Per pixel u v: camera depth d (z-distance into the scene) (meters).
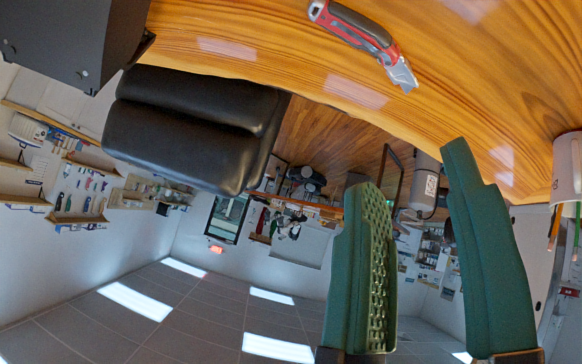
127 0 0.121
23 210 1.231
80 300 2.079
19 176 1.138
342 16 0.166
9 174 1.028
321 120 1.996
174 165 0.504
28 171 1.137
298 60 0.273
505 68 0.148
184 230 5.862
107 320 2.045
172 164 0.503
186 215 5.918
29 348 0.957
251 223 5.594
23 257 1.252
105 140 0.498
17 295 1.145
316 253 6.309
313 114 1.932
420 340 4.295
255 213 6.157
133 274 3.624
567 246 1.397
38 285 1.445
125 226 3.207
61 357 1.136
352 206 0.091
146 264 4.330
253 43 0.260
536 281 1.469
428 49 0.180
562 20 0.070
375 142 2.054
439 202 1.695
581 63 0.084
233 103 0.500
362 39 0.180
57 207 1.657
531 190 0.329
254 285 5.843
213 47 0.285
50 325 1.379
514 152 0.258
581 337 1.511
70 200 1.838
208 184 0.514
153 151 0.497
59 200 1.673
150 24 0.247
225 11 0.211
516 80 0.152
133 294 2.950
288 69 0.299
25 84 0.852
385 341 0.068
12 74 0.811
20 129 0.868
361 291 0.068
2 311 0.932
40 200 1.368
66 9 0.093
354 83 0.283
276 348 2.992
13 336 0.919
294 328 3.896
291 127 2.367
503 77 0.159
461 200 0.055
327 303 0.075
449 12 0.130
